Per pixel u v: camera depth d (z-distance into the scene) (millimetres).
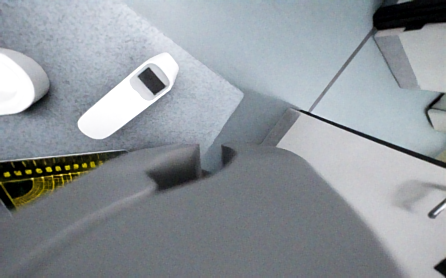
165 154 69
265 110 1427
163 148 80
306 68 1379
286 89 1404
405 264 677
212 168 1513
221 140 1414
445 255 622
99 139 246
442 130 2366
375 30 1435
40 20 180
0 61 154
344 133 1041
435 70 1431
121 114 213
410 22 1248
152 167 57
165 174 69
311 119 1259
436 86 1583
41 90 184
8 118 206
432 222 671
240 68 1201
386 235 742
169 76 196
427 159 843
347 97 1679
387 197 786
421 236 676
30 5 174
